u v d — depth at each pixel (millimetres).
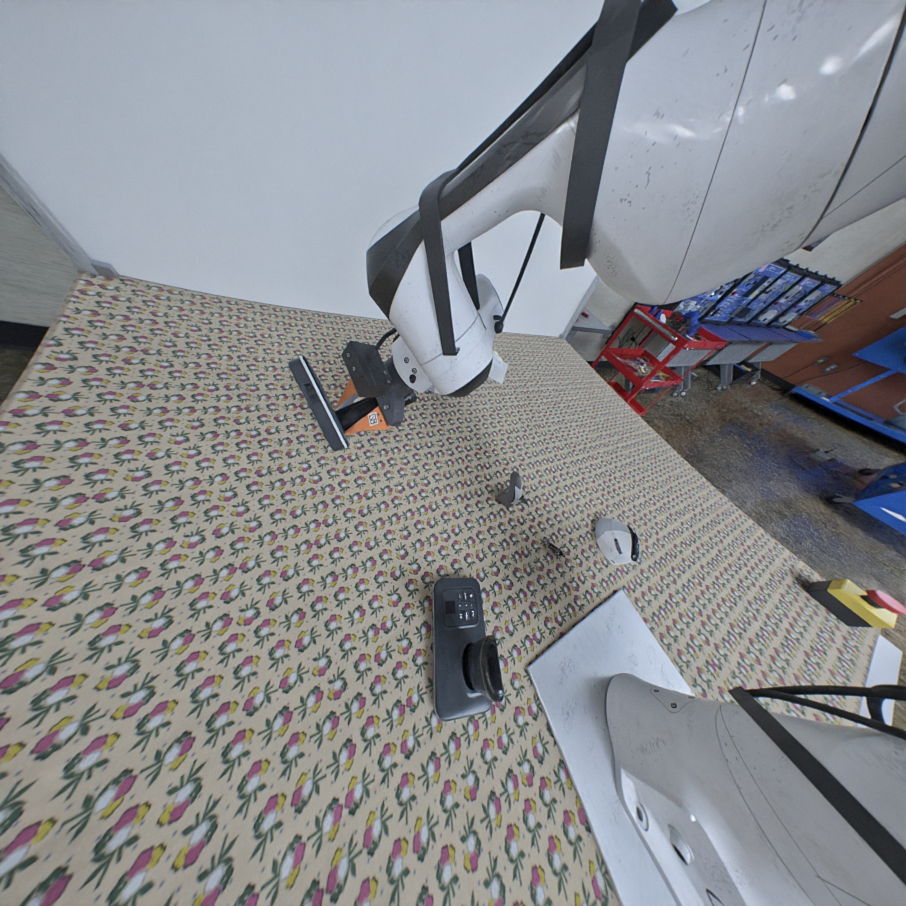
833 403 4688
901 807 236
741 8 131
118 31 464
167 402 472
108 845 255
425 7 533
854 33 118
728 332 2949
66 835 255
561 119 154
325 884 265
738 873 295
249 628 334
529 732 364
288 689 315
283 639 337
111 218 558
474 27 569
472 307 280
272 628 340
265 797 277
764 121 128
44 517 351
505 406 812
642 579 584
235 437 470
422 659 368
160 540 361
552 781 347
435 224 206
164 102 500
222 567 361
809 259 3626
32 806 259
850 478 3410
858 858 238
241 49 491
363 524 451
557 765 356
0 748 270
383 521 465
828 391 5107
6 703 281
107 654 302
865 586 2156
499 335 1117
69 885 247
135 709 287
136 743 278
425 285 241
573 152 153
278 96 524
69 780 266
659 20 139
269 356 609
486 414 755
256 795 276
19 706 280
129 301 574
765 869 281
